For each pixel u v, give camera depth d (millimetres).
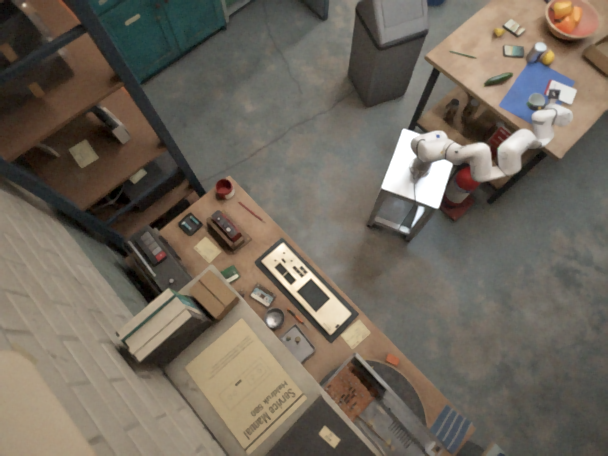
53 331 767
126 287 1496
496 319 2481
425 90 2452
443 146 1747
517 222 2706
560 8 2140
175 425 924
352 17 3320
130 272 1753
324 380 1522
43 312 792
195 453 891
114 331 1037
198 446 936
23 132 1104
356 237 2655
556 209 2742
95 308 1051
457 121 2735
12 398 526
